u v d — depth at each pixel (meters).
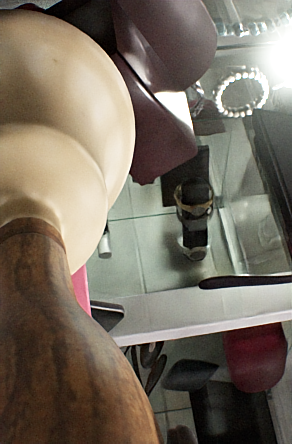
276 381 0.789
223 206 1.242
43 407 0.072
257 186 1.320
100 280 1.218
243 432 0.896
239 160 1.362
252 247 1.237
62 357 0.080
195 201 1.004
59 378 0.076
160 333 0.588
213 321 0.592
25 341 0.084
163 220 1.287
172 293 0.609
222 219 1.217
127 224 1.288
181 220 1.055
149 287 1.203
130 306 0.601
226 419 0.890
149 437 0.074
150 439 0.074
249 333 0.694
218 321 0.592
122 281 1.214
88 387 0.075
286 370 1.090
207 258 1.230
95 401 0.073
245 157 1.366
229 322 0.594
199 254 1.125
